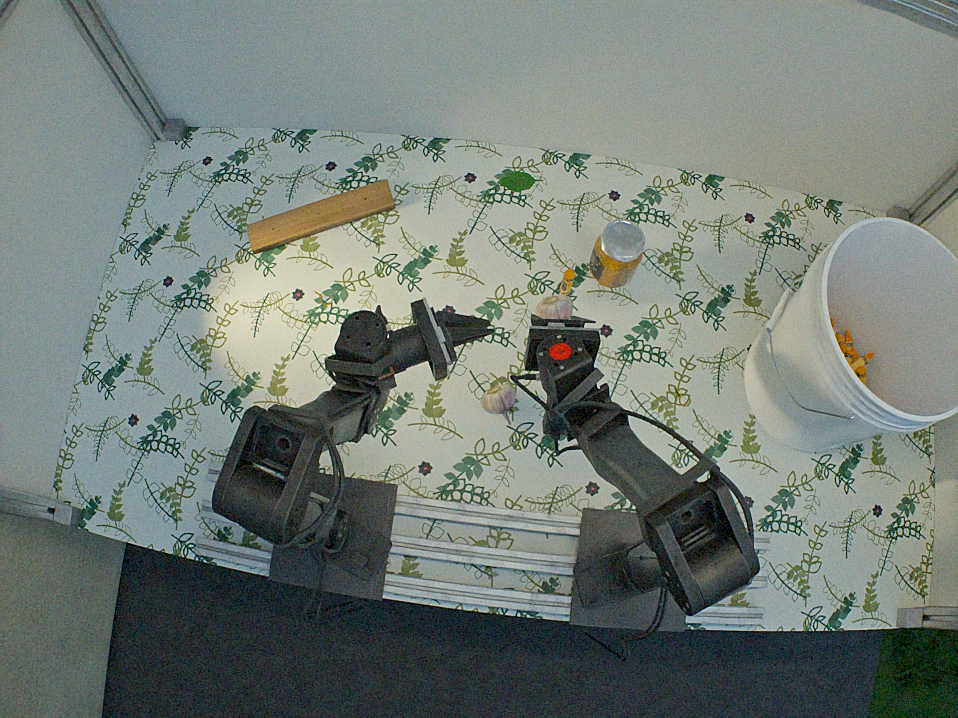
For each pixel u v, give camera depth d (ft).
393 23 3.215
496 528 3.520
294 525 2.210
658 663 5.446
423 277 3.928
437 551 3.403
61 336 3.532
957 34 2.446
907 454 3.624
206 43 3.406
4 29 2.433
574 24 3.080
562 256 3.972
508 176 4.128
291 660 5.433
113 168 3.816
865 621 3.334
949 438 3.478
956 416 3.431
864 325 3.573
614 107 3.682
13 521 3.913
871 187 3.887
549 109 3.793
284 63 3.583
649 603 3.288
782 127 3.545
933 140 3.263
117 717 5.178
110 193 3.841
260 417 2.231
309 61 3.558
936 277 2.870
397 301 3.884
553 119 3.881
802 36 2.818
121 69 3.446
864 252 3.053
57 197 3.274
